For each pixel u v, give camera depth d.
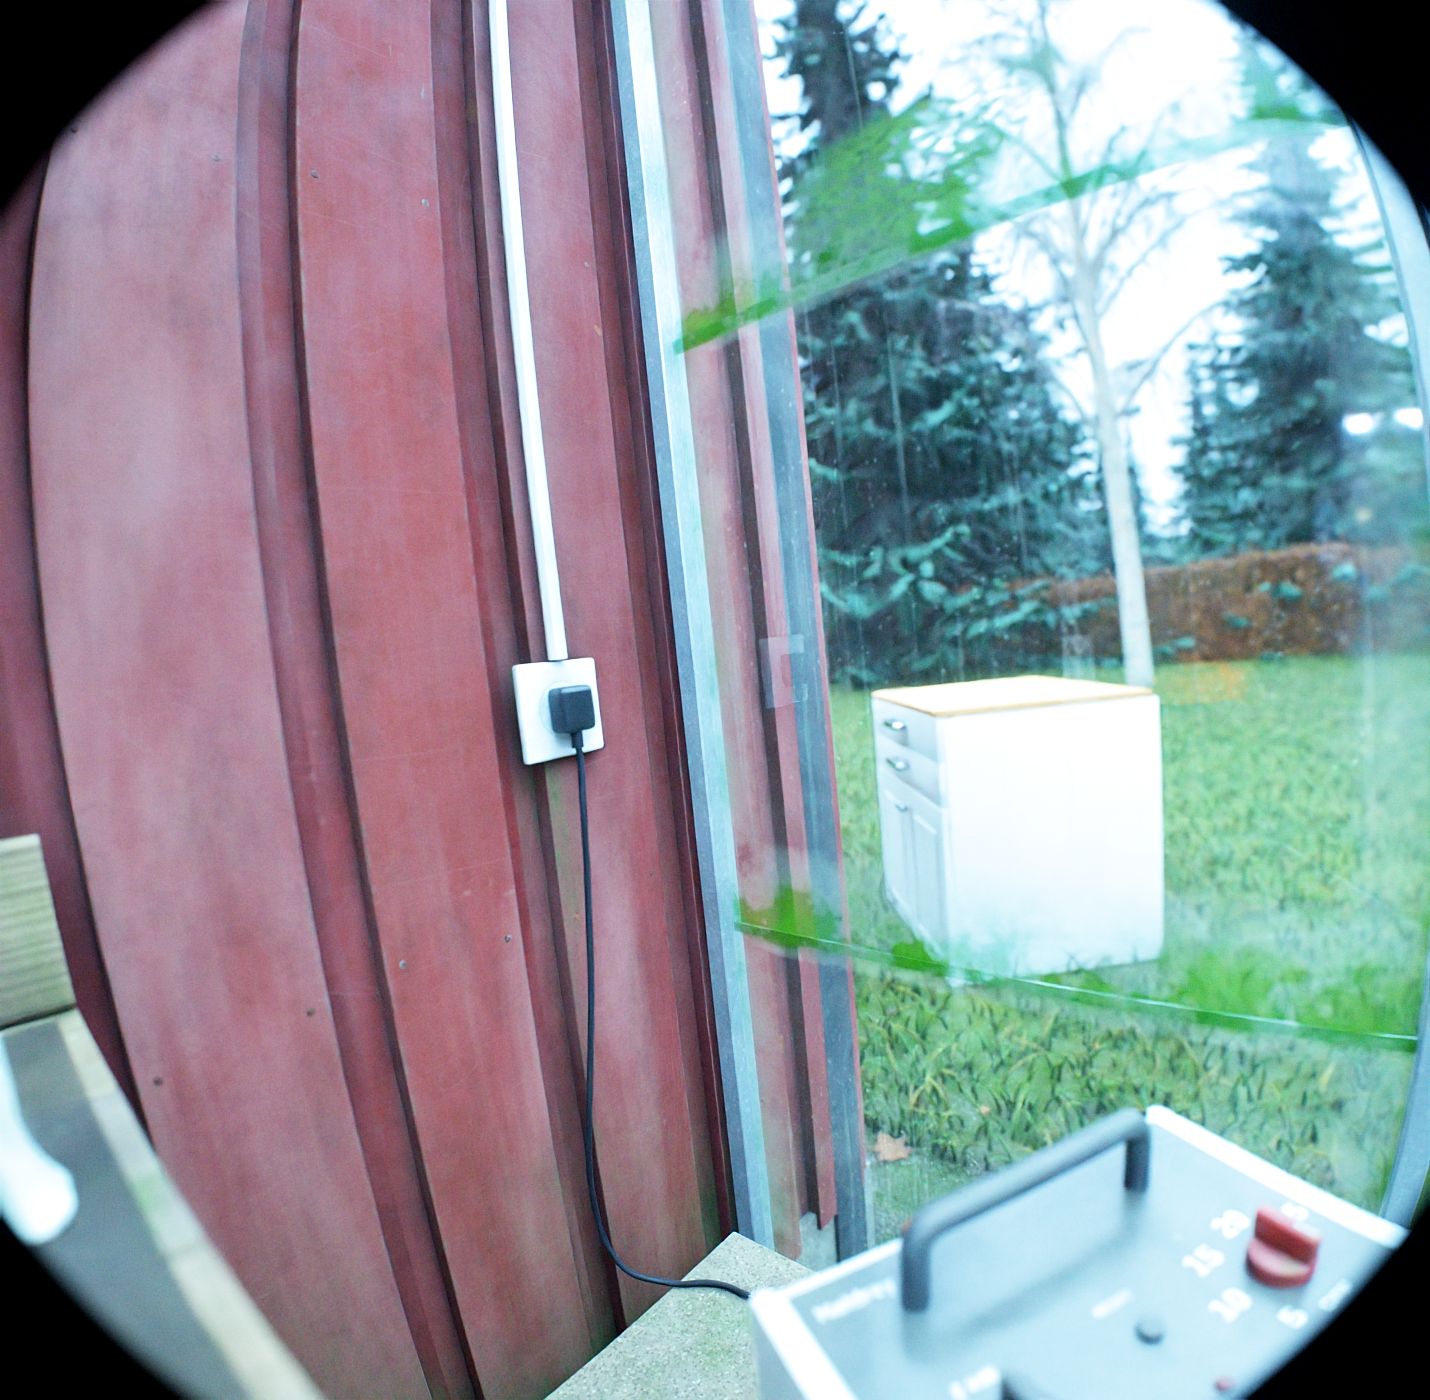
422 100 0.562
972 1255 0.330
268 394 0.499
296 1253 0.475
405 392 0.560
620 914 0.717
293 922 0.492
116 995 0.408
